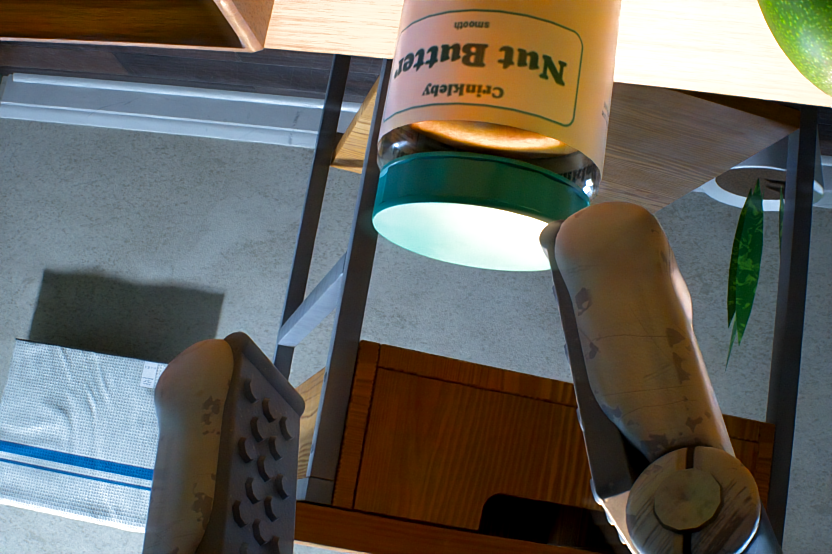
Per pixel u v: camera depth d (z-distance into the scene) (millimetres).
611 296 116
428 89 384
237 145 2642
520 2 384
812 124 1219
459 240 408
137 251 2601
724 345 2385
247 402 133
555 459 1062
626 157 1382
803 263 1179
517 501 1553
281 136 2626
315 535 995
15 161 2704
